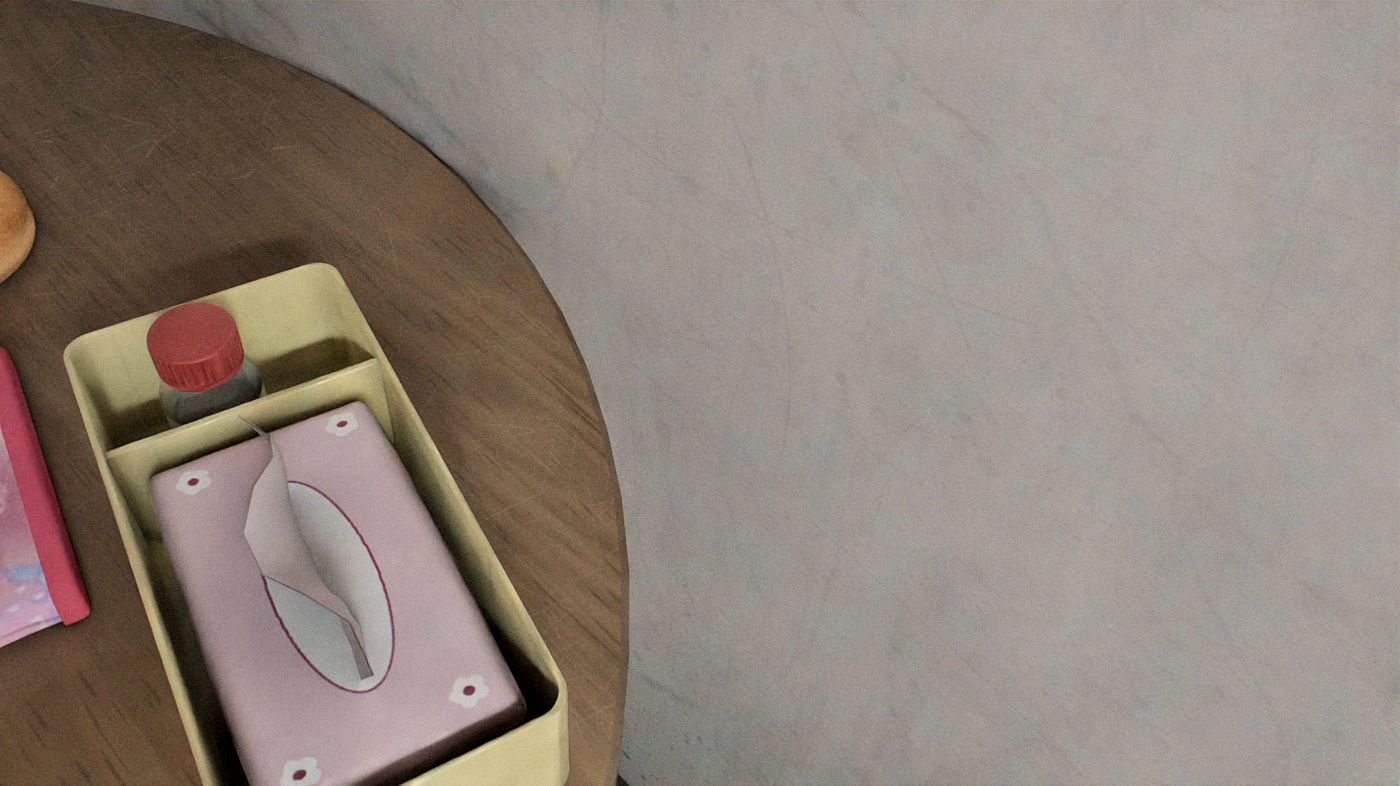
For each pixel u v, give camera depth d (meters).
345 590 0.472
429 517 0.502
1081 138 0.417
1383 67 0.333
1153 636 0.519
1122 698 0.556
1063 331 0.469
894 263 0.520
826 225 0.540
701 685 0.923
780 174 0.546
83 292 0.660
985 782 0.685
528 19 0.632
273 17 0.876
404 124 0.806
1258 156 0.373
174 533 0.486
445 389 0.628
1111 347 0.455
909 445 0.578
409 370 0.636
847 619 0.707
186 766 0.489
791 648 0.779
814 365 0.602
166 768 0.488
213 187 0.723
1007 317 0.487
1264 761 0.508
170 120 0.762
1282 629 0.464
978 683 0.639
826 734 0.806
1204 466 0.451
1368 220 0.358
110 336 0.546
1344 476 0.409
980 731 0.661
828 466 0.639
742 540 0.753
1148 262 0.423
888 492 0.610
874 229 0.518
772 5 0.495
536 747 0.443
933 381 0.541
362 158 0.748
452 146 0.771
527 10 0.629
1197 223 0.401
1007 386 0.507
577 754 0.501
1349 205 0.360
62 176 0.722
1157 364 0.443
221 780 0.447
